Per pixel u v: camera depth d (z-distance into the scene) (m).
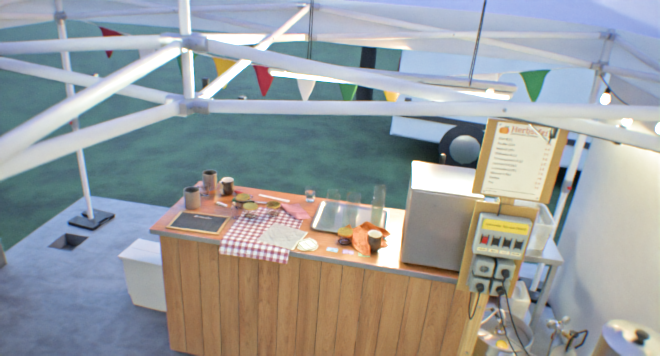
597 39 2.926
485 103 1.339
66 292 3.369
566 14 2.705
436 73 5.609
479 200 1.992
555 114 1.312
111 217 4.341
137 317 3.194
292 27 3.272
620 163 2.653
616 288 2.495
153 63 1.242
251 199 2.867
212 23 3.368
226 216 2.637
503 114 1.340
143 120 1.267
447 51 3.138
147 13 3.356
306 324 2.628
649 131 2.370
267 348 2.762
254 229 2.542
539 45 3.012
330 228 2.604
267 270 2.520
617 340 1.546
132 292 3.265
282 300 2.587
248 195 2.751
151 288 3.196
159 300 3.228
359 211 2.814
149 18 3.420
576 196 3.240
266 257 2.372
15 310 3.146
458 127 5.731
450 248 2.233
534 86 3.131
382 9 3.104
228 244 2.413
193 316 2.767
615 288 2.506
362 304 2.494
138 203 4.668
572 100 5.136
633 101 2.581
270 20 3.271
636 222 2.386
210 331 2.793
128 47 1.471
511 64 5.248
